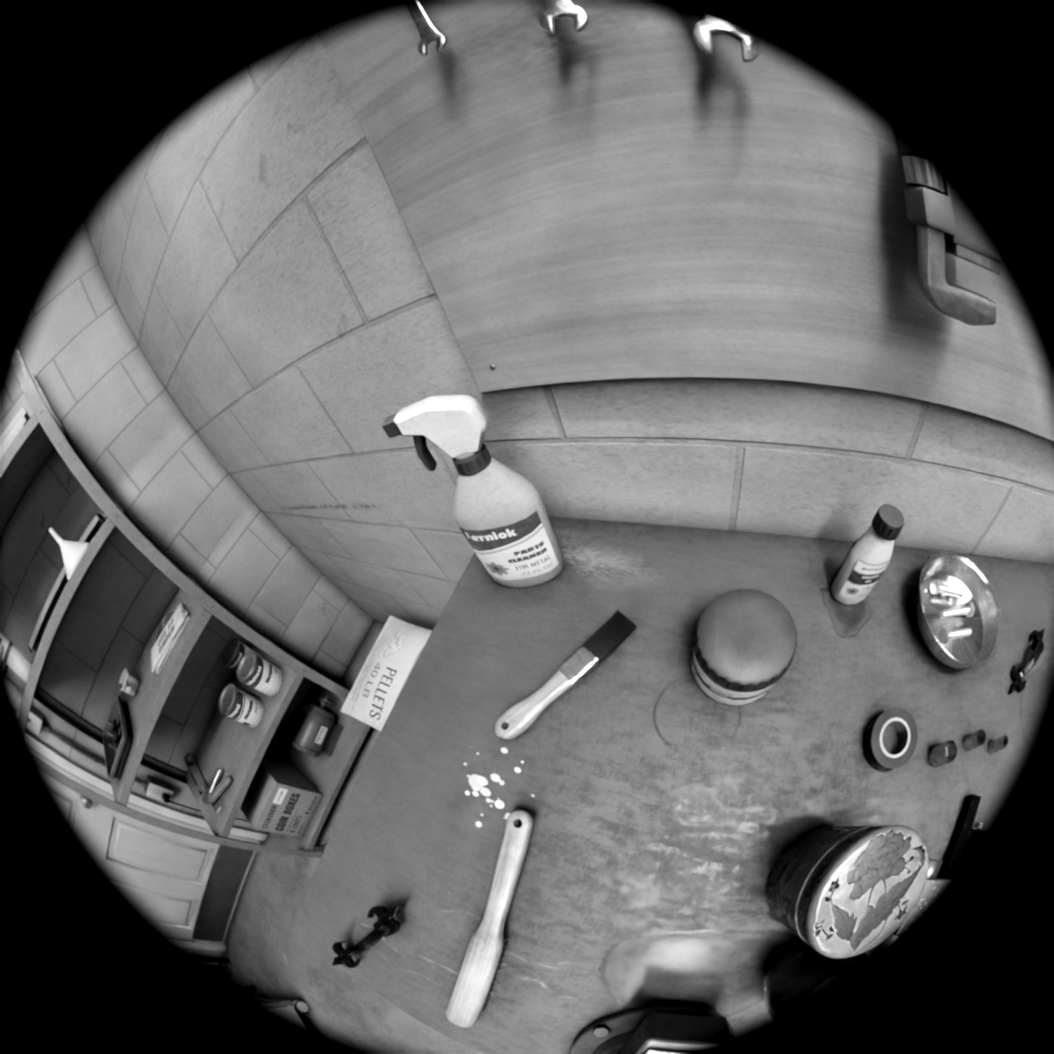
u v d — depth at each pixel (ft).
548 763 1.025
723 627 0.925
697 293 0.733
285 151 0.593
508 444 1.513
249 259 1.035
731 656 0.862
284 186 0.729
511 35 0.252
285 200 0.784
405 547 2.748
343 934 0.634
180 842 1.963
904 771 0.535
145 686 1.846
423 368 1.333
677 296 0.762
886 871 0.236
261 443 2.370
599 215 0.660
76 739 1.159
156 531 2.522
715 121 0.351
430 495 2.038
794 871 0.441
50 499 1.250
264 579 3.861
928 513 0.844
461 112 0.477
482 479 1.152
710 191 0.508
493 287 0.918
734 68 0.201
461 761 1.100
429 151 0.588
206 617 2.245
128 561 2.202
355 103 0.435
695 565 1.348
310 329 1.320
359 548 3.201
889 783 0.543
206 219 0.827
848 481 0.973
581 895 0.693
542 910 0.679
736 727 0.907
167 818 1.937
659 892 0.637
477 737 1.150
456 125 0.513
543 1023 0.345
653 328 0.861
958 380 0.455
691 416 1.094
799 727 0.819
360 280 1.063
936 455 0.691
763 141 0.342
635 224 0.649
